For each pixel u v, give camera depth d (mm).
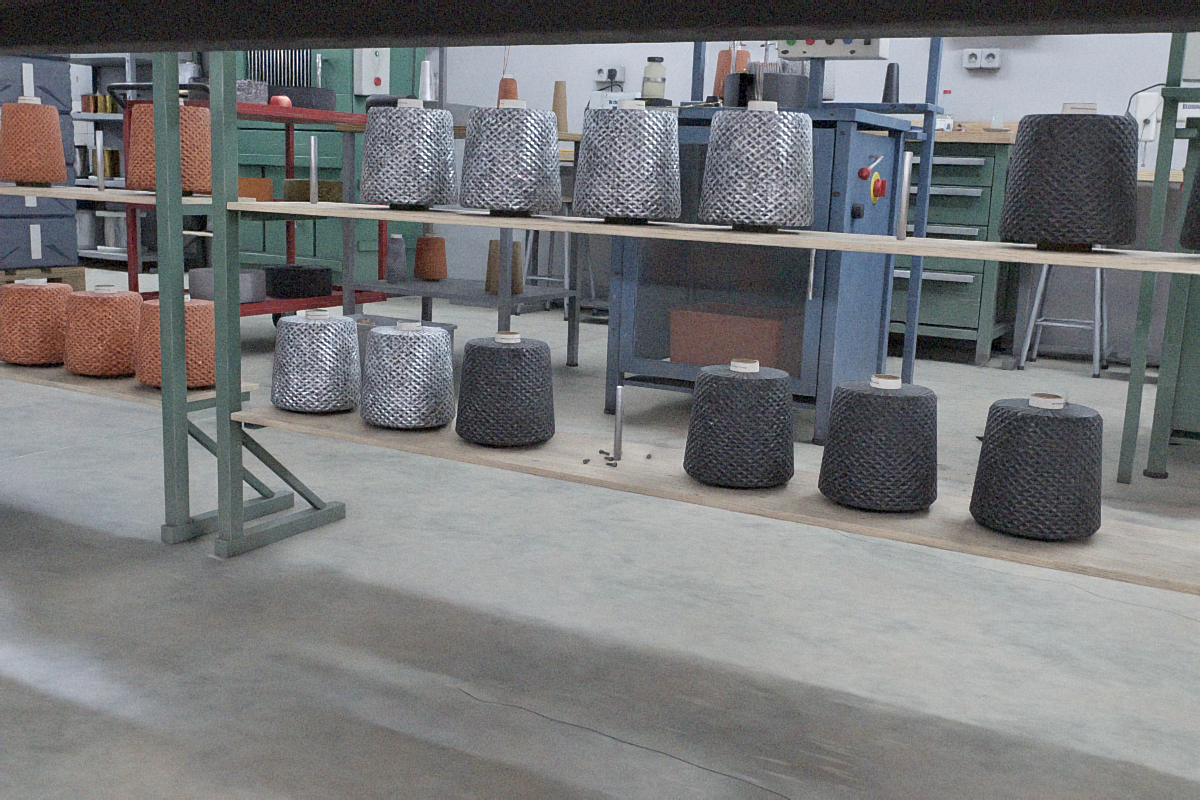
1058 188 1339
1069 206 1335
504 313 3743
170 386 2025
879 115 3066
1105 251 1422
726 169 1530
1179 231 2757
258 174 6011
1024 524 1404
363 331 3689
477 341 1808
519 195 1700
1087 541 1434
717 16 383
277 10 471
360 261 5886
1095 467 1407
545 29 414
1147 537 1462
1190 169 2728
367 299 4519
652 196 1611
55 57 5358
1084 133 1326
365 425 1914
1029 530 1402
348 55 5637
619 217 1654
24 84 5230
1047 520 1396
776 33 379
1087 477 1399
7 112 2227
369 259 5944
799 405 3101
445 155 1822
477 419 1770
